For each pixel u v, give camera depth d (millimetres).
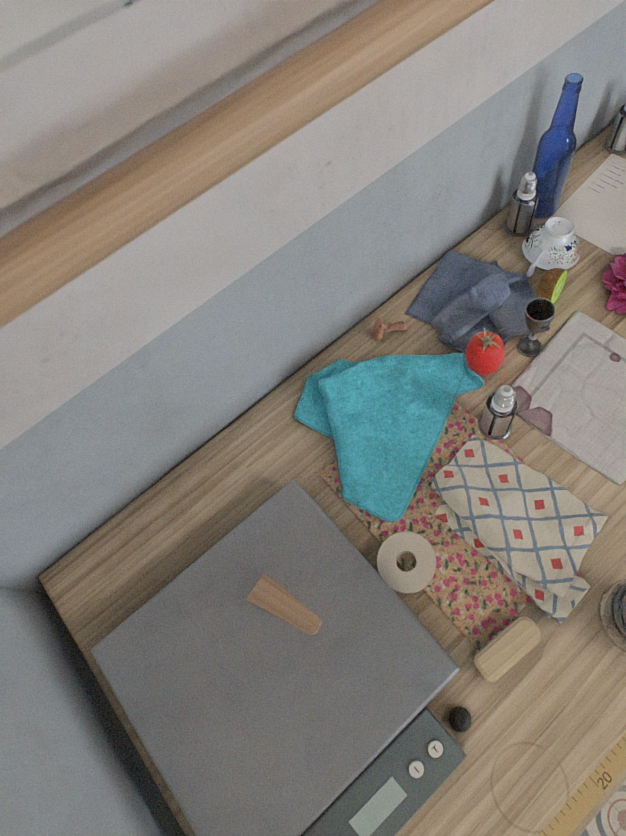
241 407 813
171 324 598
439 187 774
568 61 780
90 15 262
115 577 731
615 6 766
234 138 371
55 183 414
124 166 351
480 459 749
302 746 589
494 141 790
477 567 693
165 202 365
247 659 631
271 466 779
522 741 612
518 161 878
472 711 628
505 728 618
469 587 684
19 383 515
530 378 795
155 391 656
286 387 832
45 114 378
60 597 727
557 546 683
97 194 344
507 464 742
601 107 949
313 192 609
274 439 797
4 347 478
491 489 715
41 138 386
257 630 644
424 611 679
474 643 656
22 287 338
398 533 704
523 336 833
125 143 429
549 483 726
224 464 787
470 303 843
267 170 544
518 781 596
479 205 890
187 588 672
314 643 632
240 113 369
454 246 928
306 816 562
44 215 339
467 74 650
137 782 654
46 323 491
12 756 516
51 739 579
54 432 589
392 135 633
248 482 772
